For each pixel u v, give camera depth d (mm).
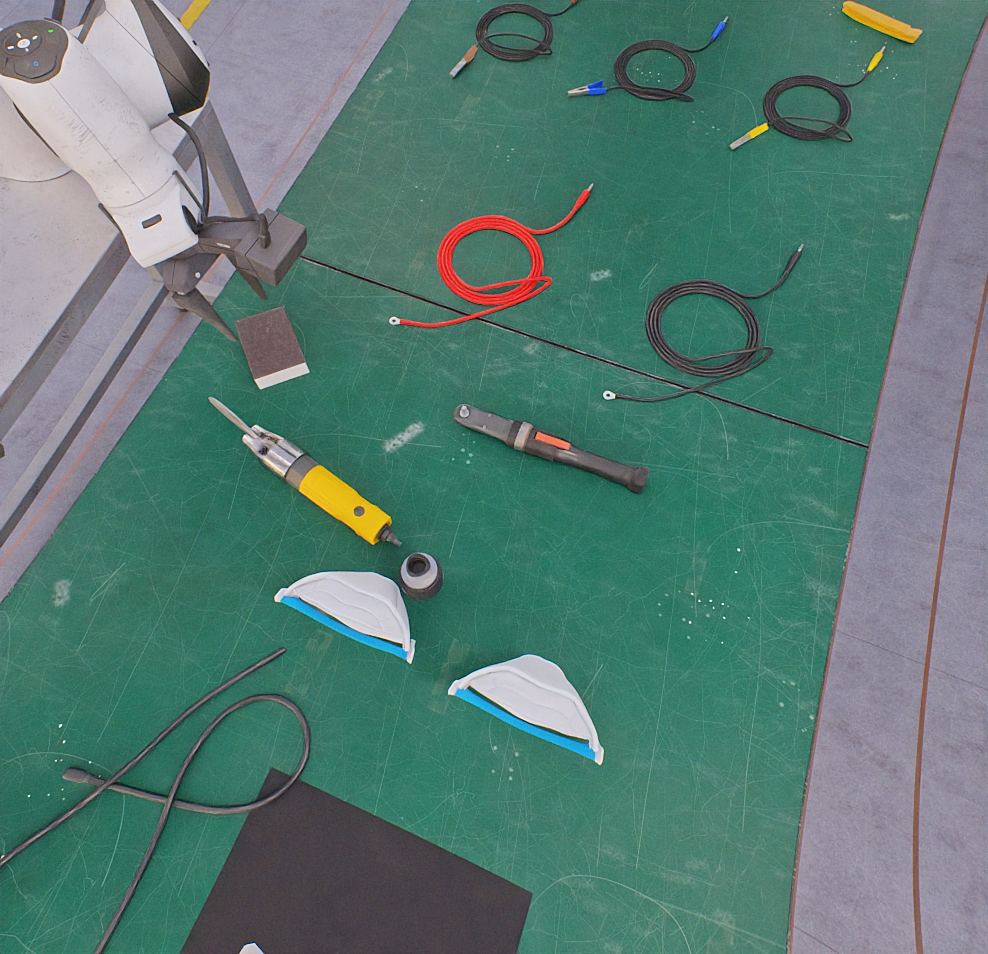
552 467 911
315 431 933
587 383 963
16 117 1092
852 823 1462
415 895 722
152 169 731
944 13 1241
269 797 751
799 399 952
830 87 1182
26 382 1043
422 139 1147
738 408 947
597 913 717
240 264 753
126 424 1824
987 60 2328
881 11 1251
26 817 756
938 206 2110
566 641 821
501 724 785
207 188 797
